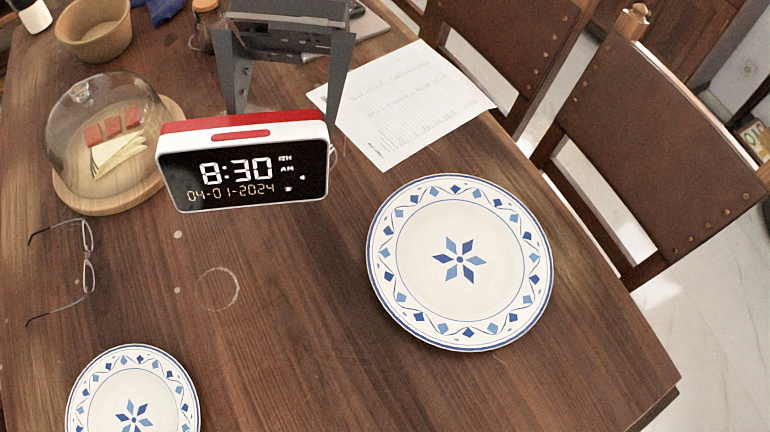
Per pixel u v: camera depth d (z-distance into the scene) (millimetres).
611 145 633
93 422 436
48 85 734
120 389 459
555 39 634
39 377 465
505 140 646
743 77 1547
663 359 476
